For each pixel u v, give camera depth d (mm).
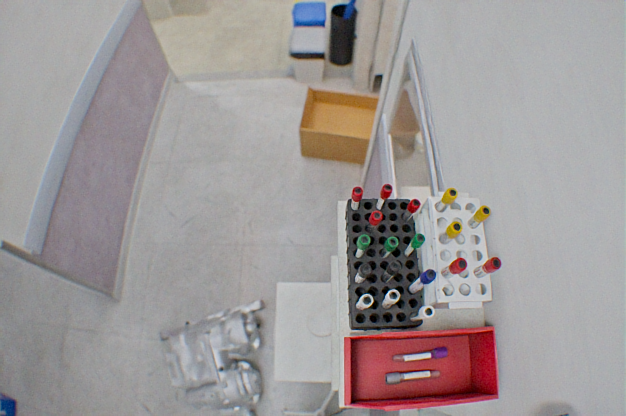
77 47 1385
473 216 478
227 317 1671
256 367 1823
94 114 1628
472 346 473
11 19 893
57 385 1703
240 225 2146
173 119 2470
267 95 2554
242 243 2102
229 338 1623
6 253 1087
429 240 525
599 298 260
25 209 1153
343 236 552
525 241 400
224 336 1636
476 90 531
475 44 516
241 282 2008
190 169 2299
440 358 478
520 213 413
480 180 534
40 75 1158
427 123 802
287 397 1763
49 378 1715
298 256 2075
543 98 348
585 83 271
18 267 1990
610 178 250
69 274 1455
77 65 1415
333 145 2167
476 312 506
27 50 1040
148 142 2296
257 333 1761
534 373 354
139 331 1875
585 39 259
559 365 309
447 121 678
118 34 1726
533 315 372
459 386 461
